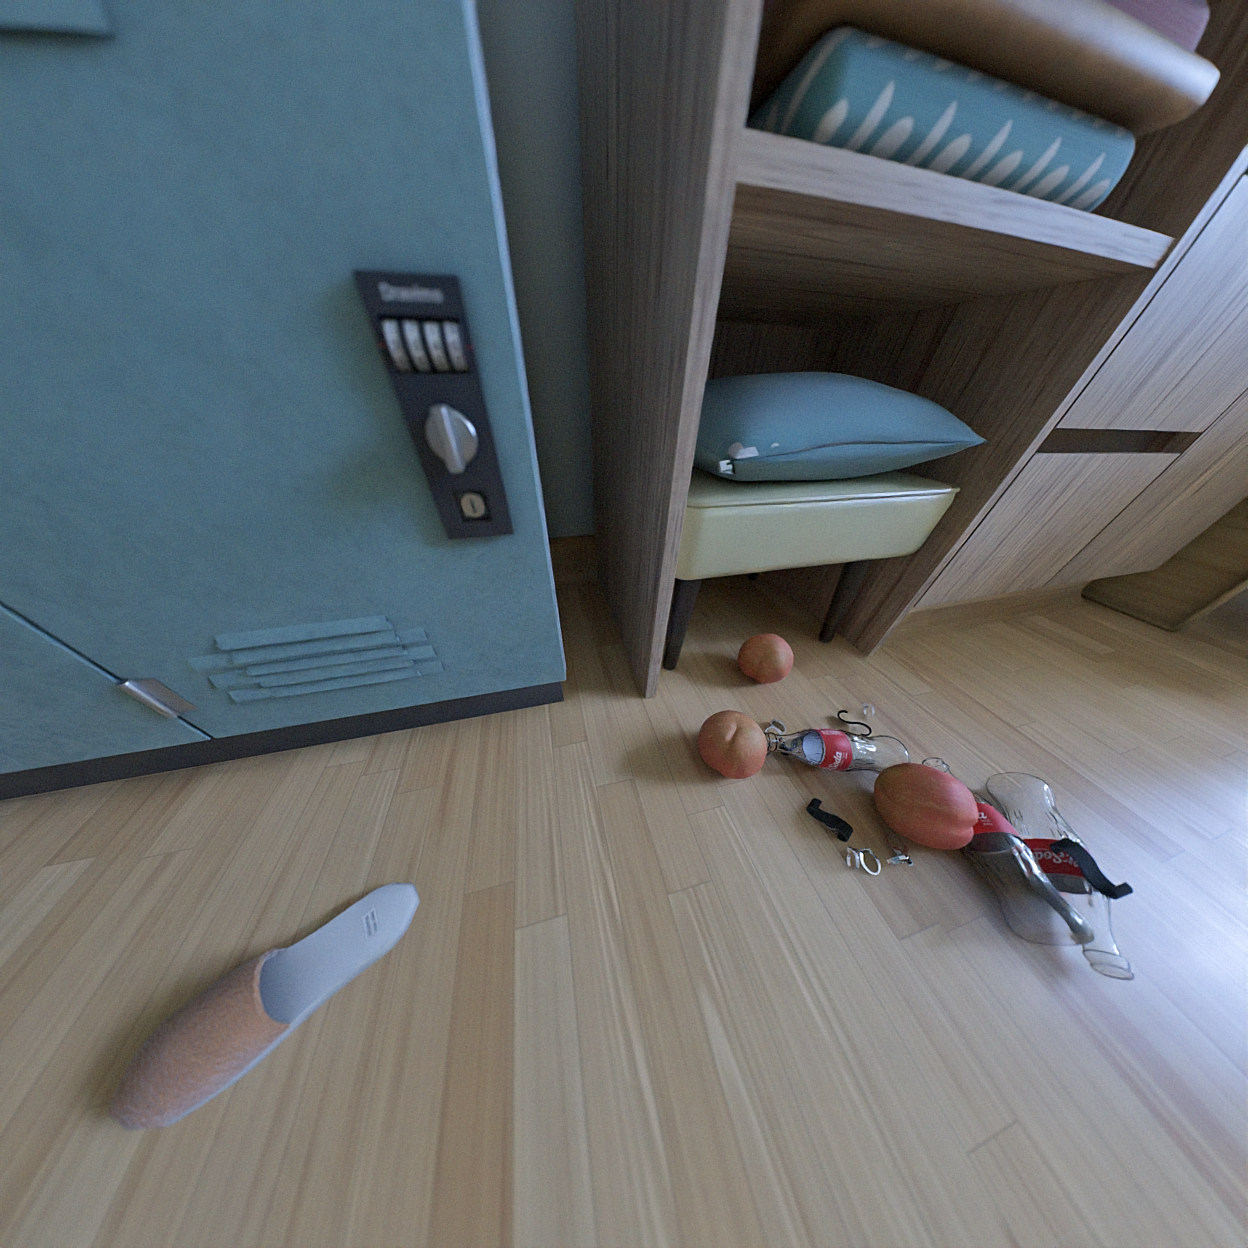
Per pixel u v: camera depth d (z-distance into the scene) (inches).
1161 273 9.70
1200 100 6.99
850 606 22.76
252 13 4.00
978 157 7.32
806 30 6.13
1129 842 12.77
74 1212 6.65
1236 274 10.20
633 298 11.44
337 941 10.08
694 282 7.58
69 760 11.14
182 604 8.70
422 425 7.22
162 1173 7.10
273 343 6.03
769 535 14.00
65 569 7.52
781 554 14.91
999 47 6.18
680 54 6.62
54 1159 7.15
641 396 12.19
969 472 15.24
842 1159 7.38
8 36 3.67
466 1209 6.90
